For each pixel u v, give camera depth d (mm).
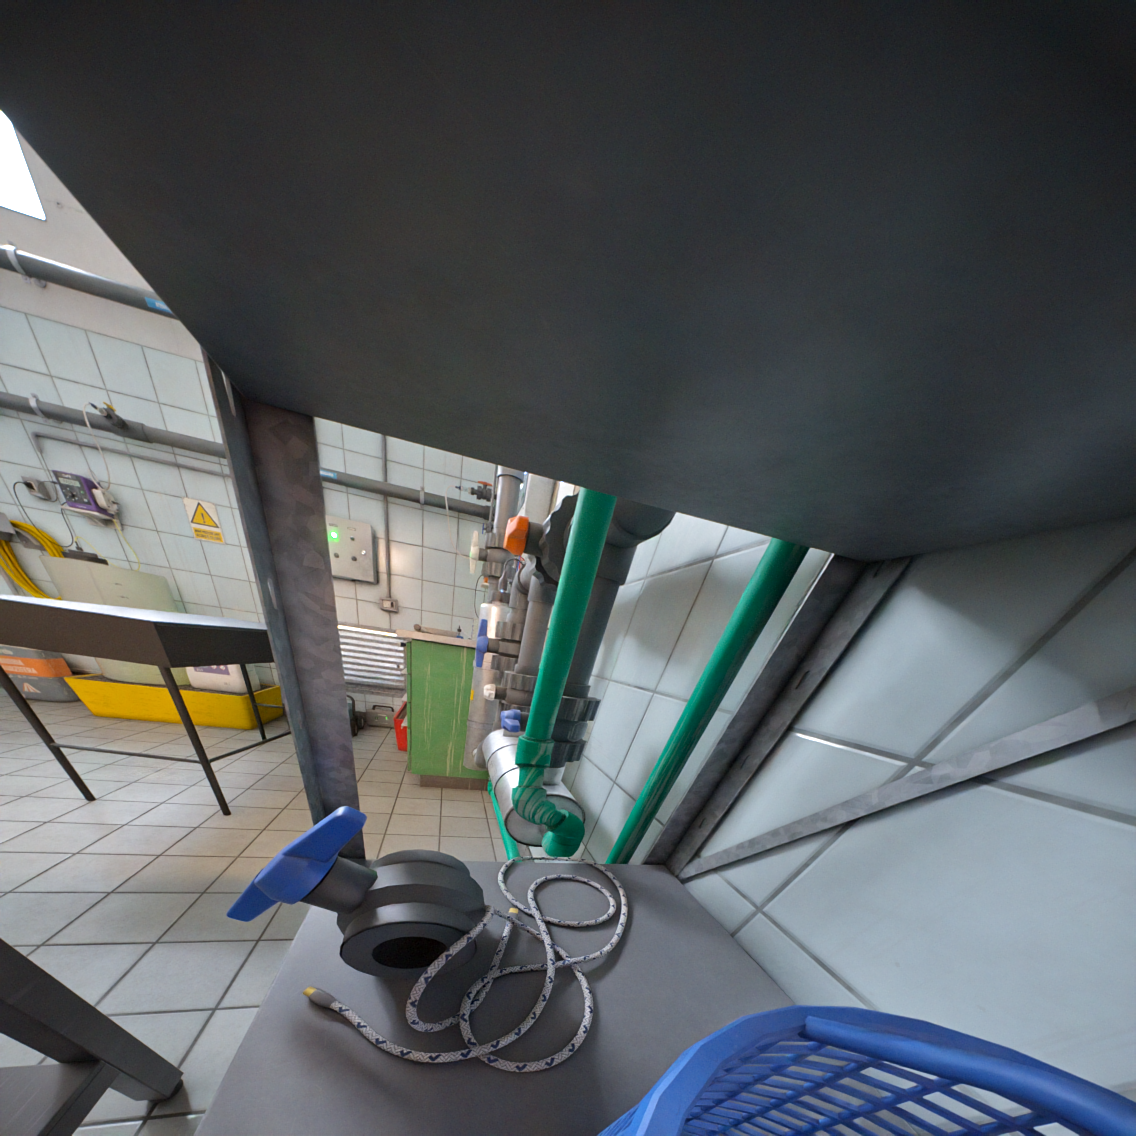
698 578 484
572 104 70
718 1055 84
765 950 354
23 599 952
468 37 64
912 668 256
